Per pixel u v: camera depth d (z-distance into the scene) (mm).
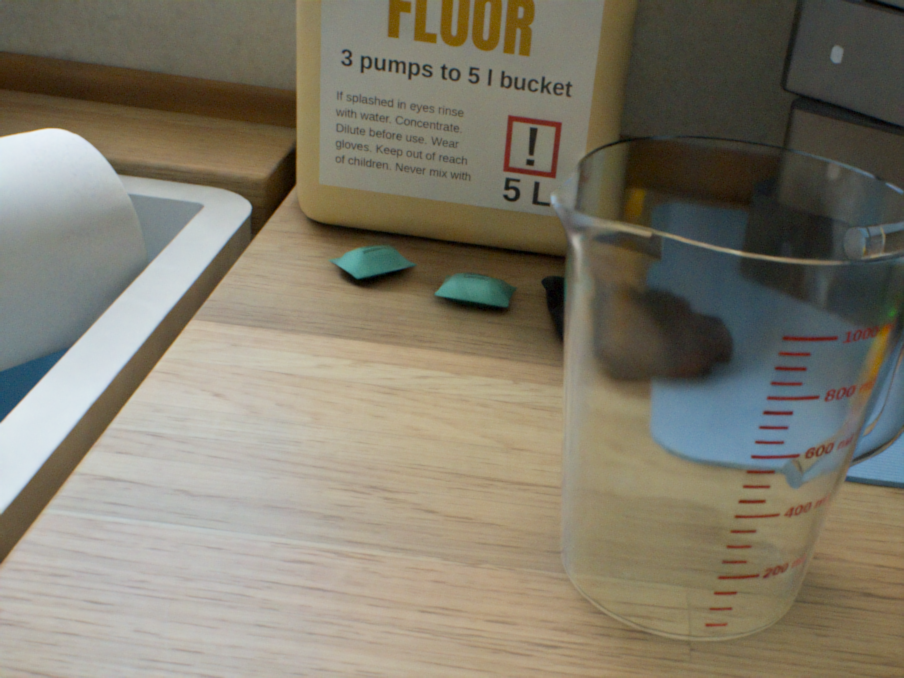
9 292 573
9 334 584
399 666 392
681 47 817
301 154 683
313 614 409
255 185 745
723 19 807
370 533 453
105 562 419
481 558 448
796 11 640
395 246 698
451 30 638
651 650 414
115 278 622
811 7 631
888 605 453
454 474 495
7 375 642
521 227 692
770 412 360
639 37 815
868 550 484
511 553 453
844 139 629
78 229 599
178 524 443
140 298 600
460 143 669
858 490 524
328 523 455
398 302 632
